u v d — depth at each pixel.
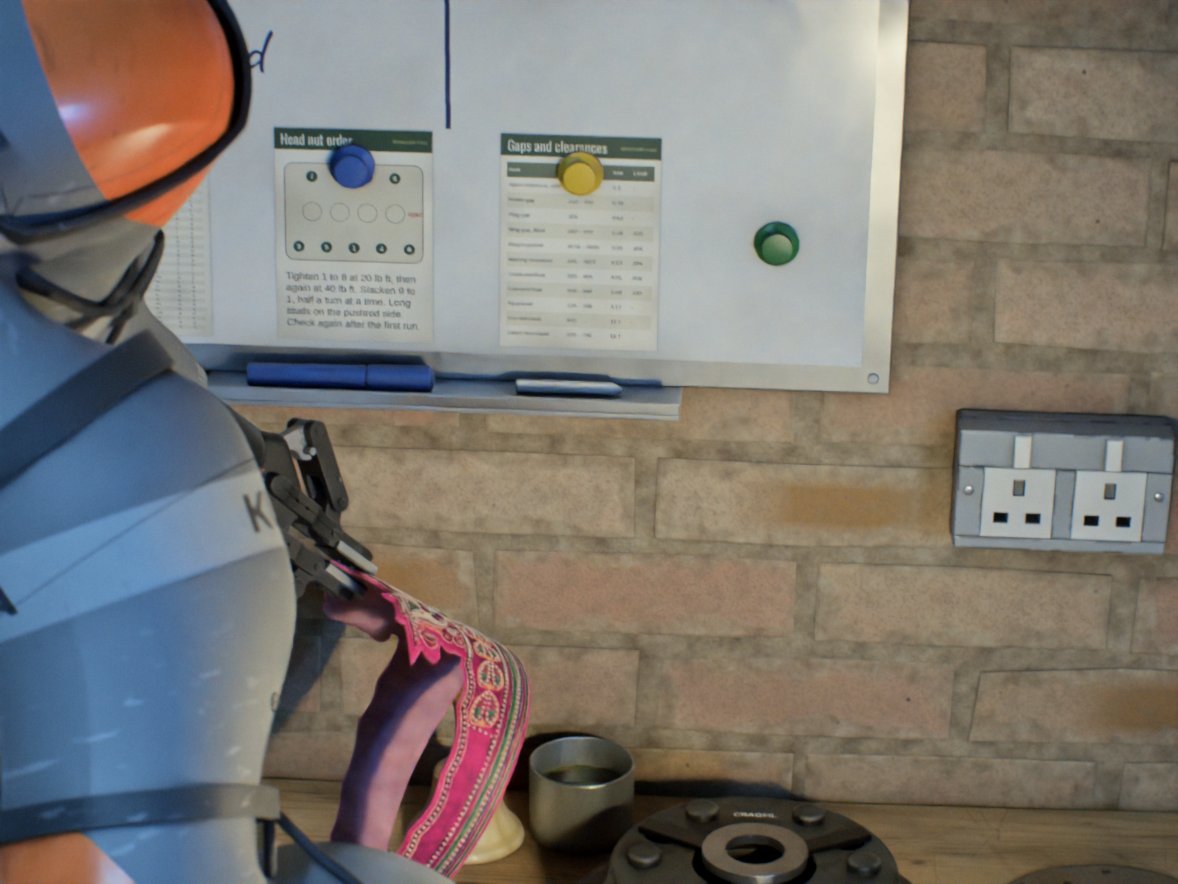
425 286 1.967
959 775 2.101
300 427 1.764
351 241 1.958
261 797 1.184
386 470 2.035
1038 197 1.934
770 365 1.976
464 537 2.053
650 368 1.982
